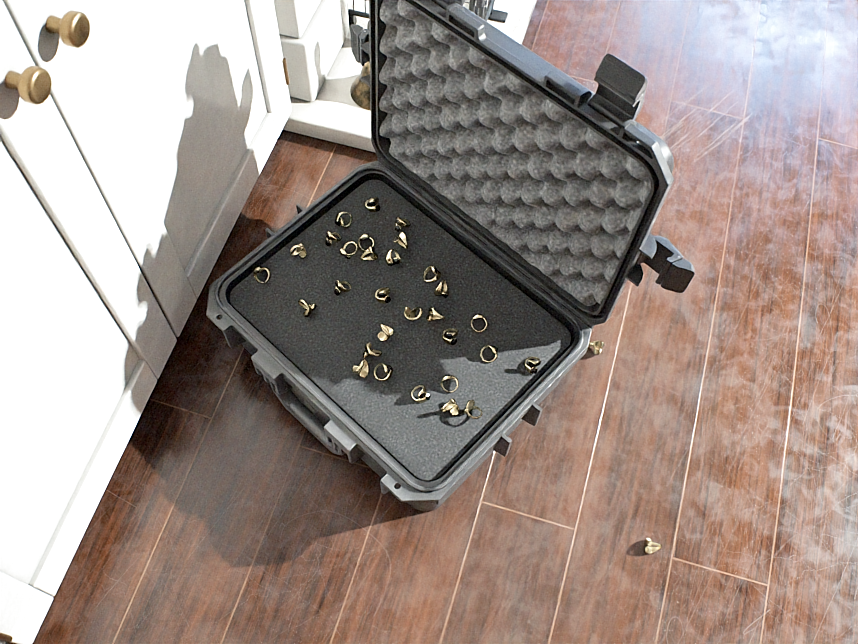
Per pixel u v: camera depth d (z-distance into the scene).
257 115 1.216
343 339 1.085
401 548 1.081
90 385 0.950
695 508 1.107
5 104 0.663
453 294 1.117
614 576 1.065
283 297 1.113
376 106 1.110
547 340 1.086
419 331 1.091
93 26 0.763
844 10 1.554
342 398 1.047
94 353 0.939
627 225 0.912
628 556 1.077
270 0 1.122
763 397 1.182
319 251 1.146
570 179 0.936
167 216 1.025
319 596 1.051
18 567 0.894
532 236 1.060
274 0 1.210
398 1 0.962
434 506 1.084
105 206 0.861
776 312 1.246
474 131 1.031
